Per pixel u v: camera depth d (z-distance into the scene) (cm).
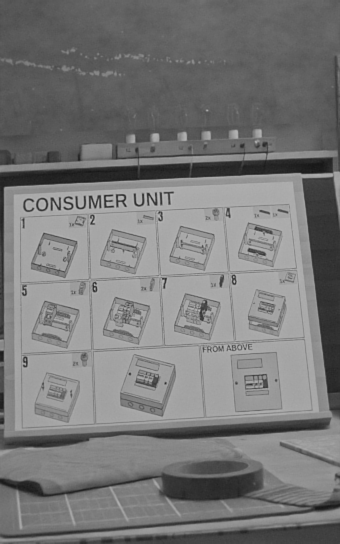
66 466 124.7
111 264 162.6
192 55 416.3
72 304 159.8
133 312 159.7
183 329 159.0
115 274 162.0
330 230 176.6
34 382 154.8
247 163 404.8
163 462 126.1
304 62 419.5
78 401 154.0
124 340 158.0
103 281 161.4
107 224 165.2
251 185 168.9
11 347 156.8
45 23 412.3
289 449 139.8
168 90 415.7
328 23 420.1
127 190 167.6
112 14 414.1
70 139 411.0
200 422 152.4
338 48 420.4
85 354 156.8
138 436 146.3
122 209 166.3
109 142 412.0
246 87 417.9
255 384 156.2
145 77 415.1
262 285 162.3
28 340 157.3
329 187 173.6
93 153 389.6
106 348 157.4
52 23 412.5
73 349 157.1
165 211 166.5
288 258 164.3
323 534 101.3
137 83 414.9
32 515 108.4
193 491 111.9
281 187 169.0
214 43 416.9
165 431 152.5
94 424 152.8
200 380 156.1
